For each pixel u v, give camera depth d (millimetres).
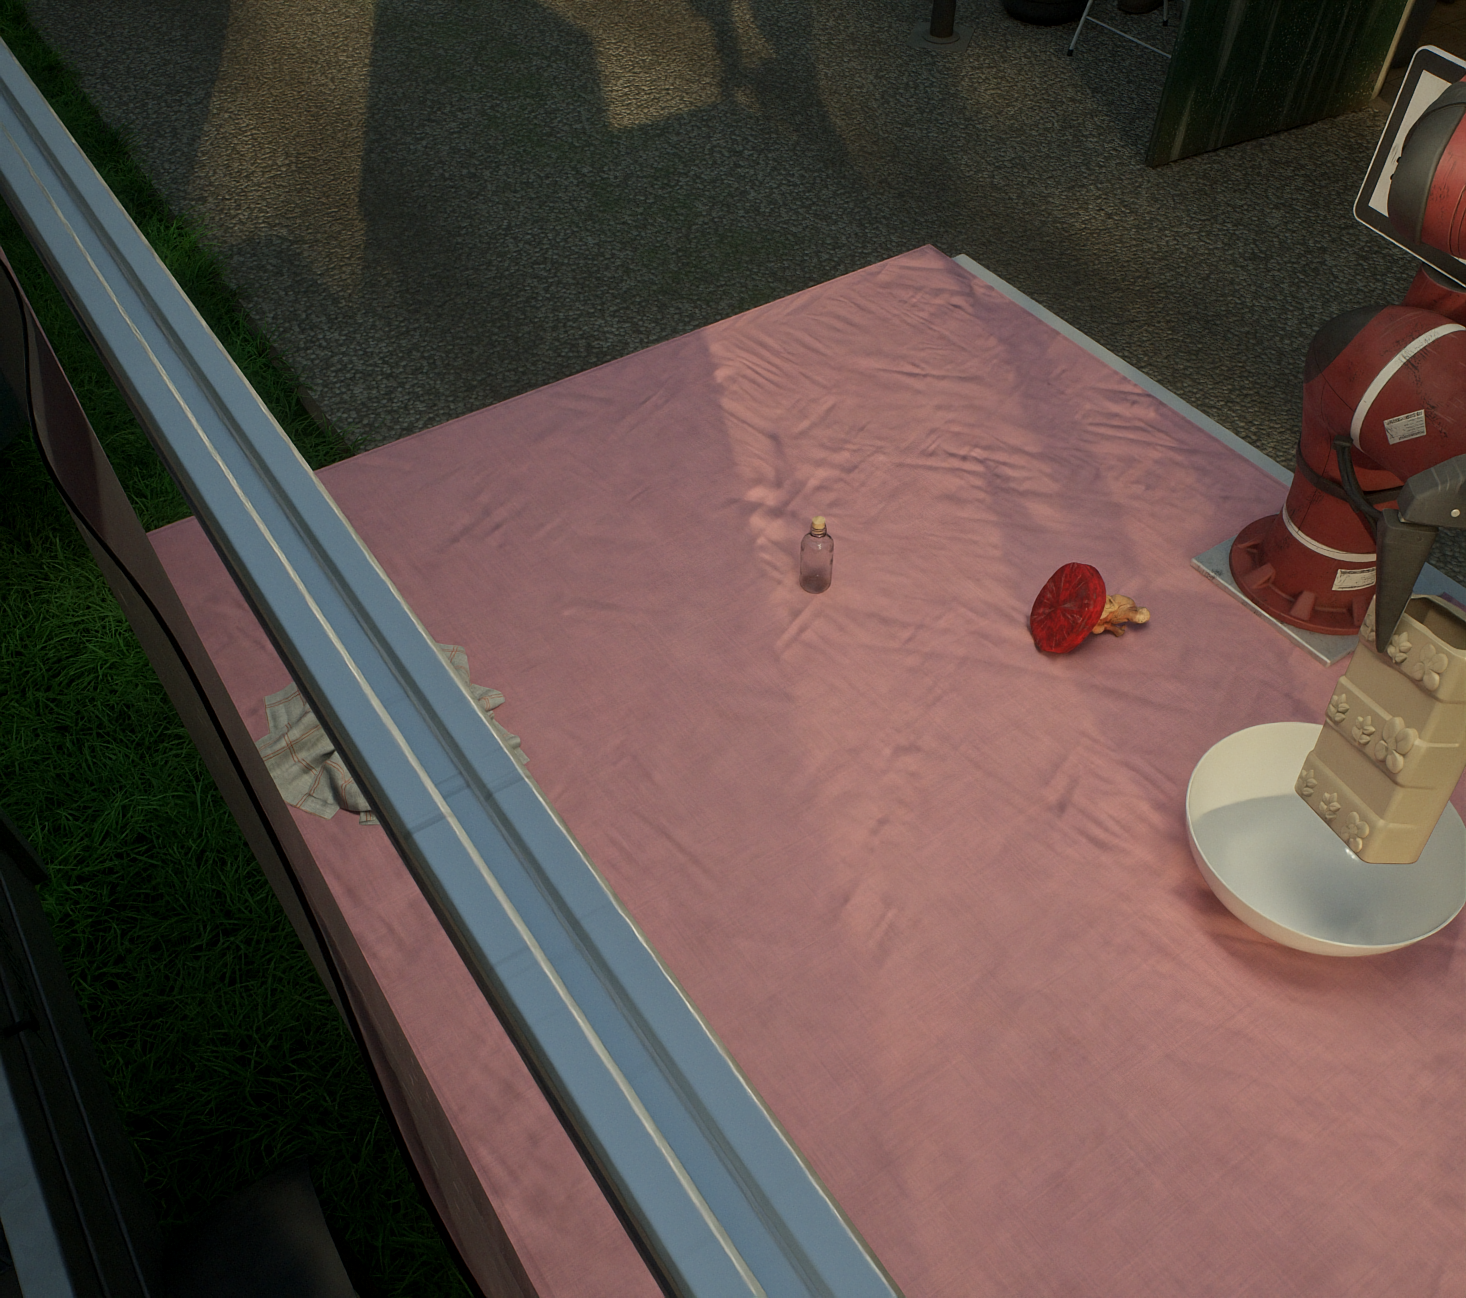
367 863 1234
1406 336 1138
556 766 1313
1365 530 1350
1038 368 1776
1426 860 1176
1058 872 1231
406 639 192
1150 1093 1085
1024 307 1882
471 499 1588
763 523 1561
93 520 250
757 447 1659
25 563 2621
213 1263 1279
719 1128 143
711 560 1517
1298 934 1076
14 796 2258
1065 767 1315
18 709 2375
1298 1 3630
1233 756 1233
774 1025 1125
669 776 1305
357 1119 1874
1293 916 1191
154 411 229
